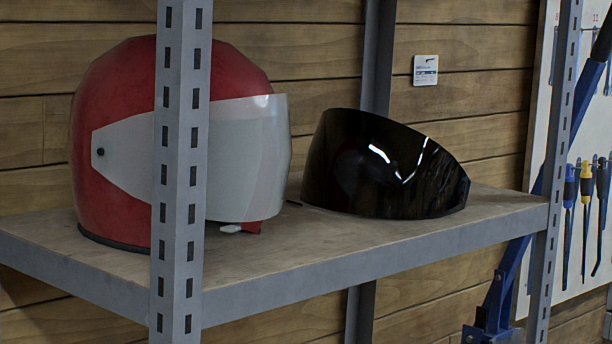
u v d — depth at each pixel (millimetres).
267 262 1132
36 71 1291
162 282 995
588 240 2480
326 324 1834
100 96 1137
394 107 1872
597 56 1804
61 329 1392
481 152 2123
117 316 1464
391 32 1751
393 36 1749
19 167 1298
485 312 2023
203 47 958
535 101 2175
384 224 1340
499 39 2102
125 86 1119
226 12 1519
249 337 1685
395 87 1864
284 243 1217
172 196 970
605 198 2511
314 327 1810
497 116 2147
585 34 2282
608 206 2533
